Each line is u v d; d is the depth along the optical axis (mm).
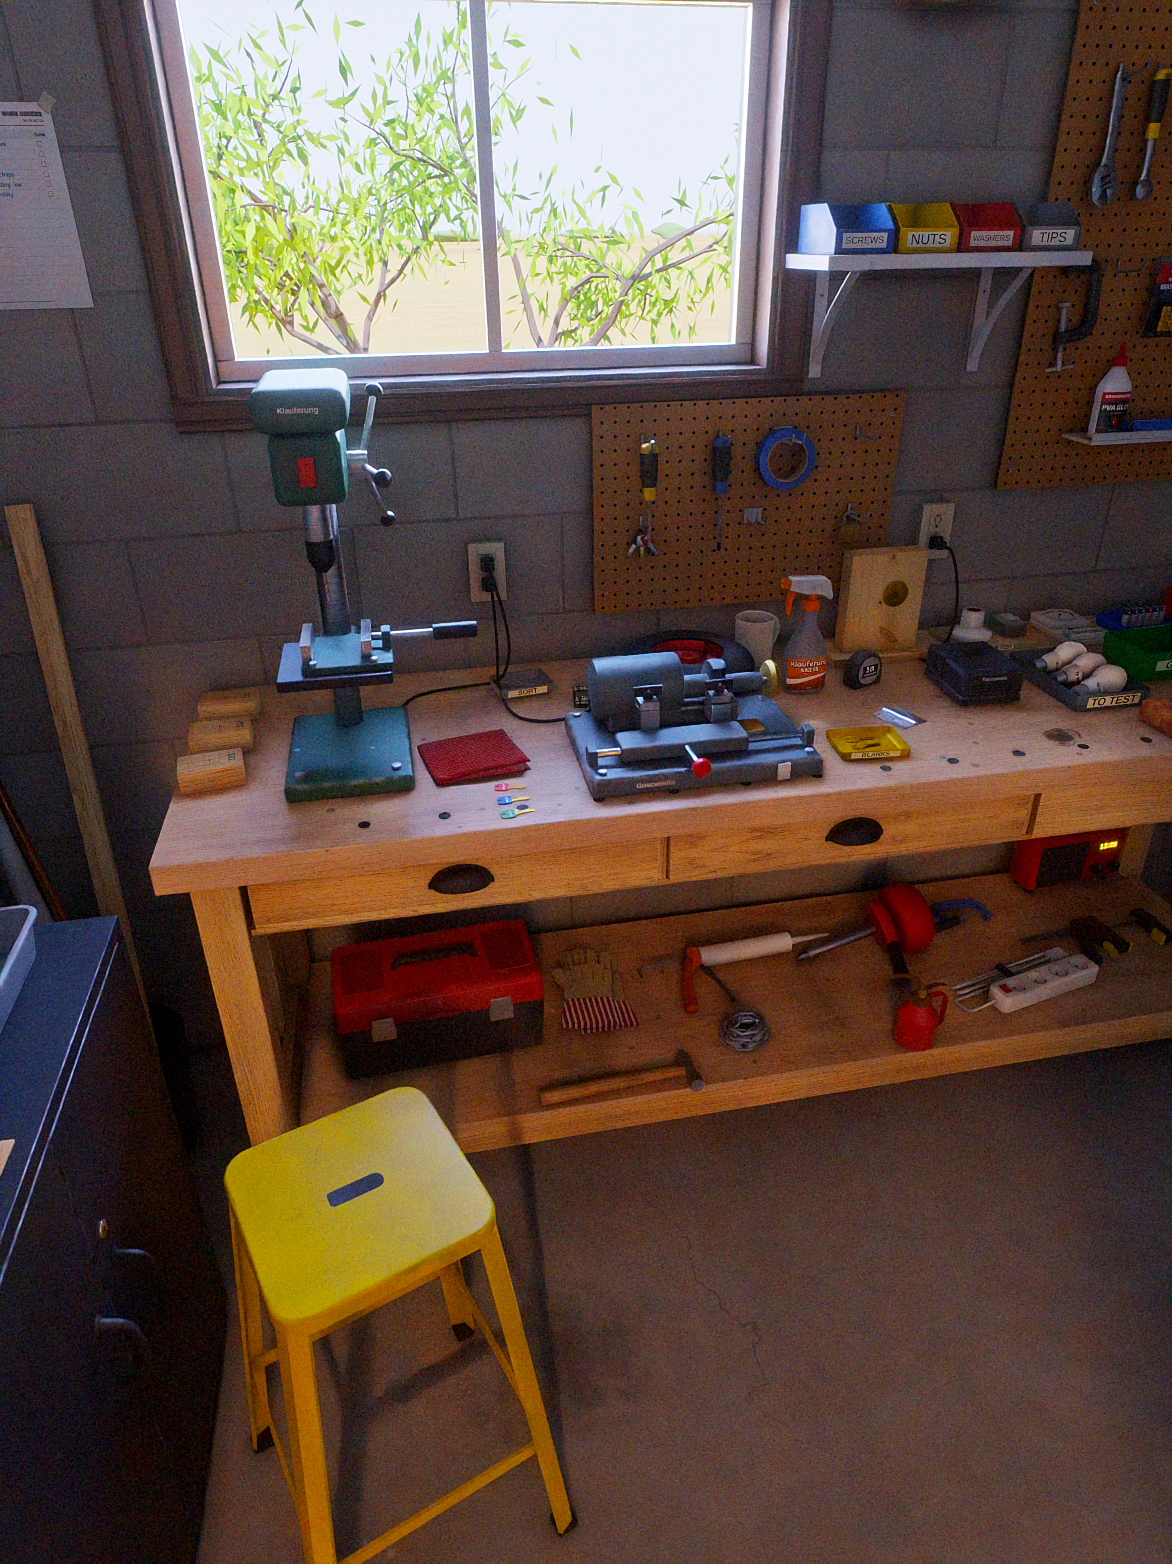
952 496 2100
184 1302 1511
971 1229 1923
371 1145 1296
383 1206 1214
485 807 1557
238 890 1516
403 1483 1543
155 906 2181
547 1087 1925
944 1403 1638
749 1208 1971
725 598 2080
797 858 1708
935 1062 2035
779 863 1705
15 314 1632
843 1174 2039
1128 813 1807
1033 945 2289
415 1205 1215
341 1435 1606
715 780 1598
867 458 2000
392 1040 1920
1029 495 2133
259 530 1861
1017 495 2127
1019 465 2071
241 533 1857
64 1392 1044
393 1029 1899
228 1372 1698
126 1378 1200
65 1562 1004
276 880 1468
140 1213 1350
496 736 1750
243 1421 1627
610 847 1623
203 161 1658
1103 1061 2306
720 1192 2004
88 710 1955
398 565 1941
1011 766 1654
